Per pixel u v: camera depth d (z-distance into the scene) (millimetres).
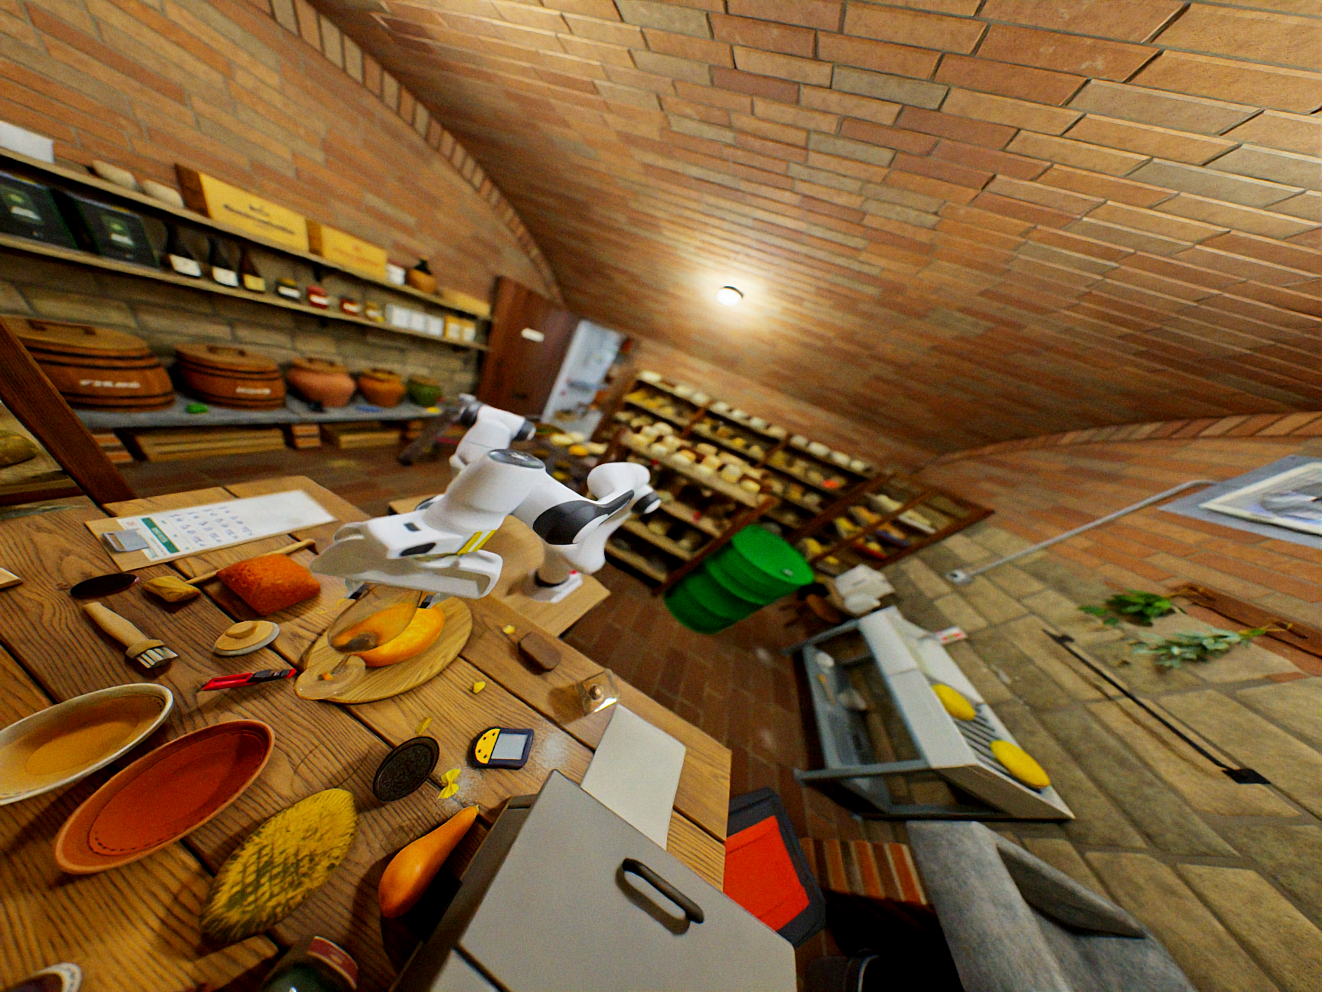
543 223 2260
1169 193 653
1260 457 1110
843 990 742
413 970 314
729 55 731
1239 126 510
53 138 1020
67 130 1026
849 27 582
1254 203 611
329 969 277
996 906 653
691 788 590
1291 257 680
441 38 1071
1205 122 522
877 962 808
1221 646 847
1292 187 565
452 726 538
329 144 1448
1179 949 662
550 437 2092
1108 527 1321
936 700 1111
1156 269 837
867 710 1567
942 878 737
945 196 880
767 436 3153
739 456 3361
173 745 389
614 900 332
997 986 590
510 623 754
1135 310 993
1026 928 610
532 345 3212
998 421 2004
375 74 1401
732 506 2092
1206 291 839
